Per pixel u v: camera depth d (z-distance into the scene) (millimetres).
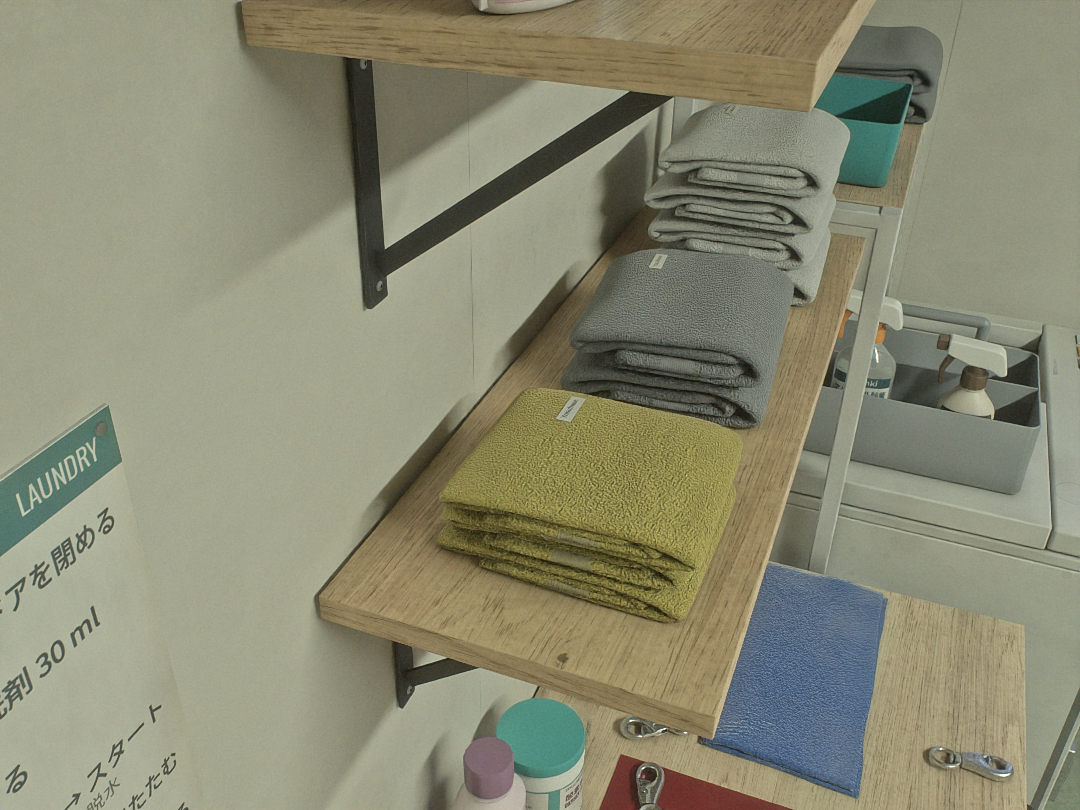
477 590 663
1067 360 1706
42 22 373
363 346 654
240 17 475
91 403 437
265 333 548
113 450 452
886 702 1236
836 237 1162
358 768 787
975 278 1867
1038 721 1490
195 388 501
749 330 819
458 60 441
